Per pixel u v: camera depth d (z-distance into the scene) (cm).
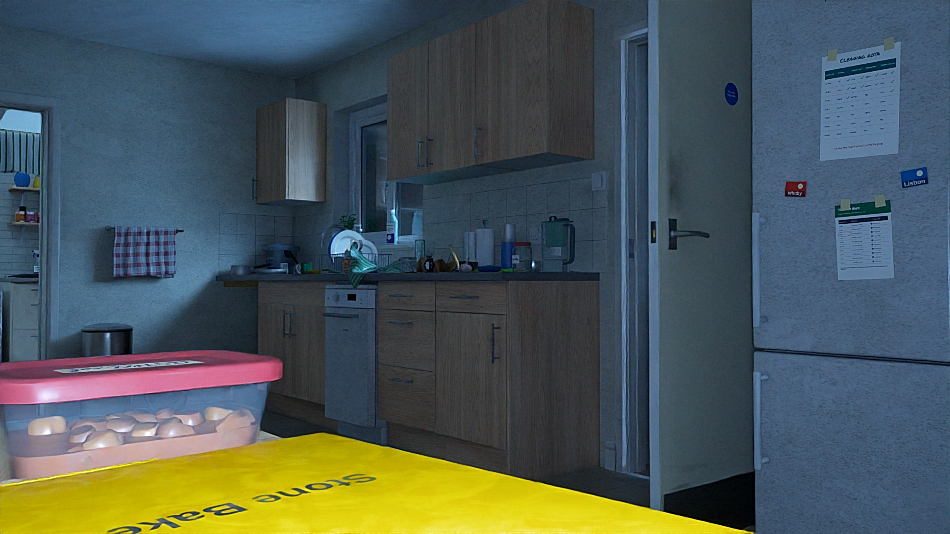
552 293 344.5
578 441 353.8
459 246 445.6
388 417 395.9
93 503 29.8
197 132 556.3
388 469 35.1
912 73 204.2
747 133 275.0
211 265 561.2
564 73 356.2
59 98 498.6
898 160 206.4
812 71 224.7
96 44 514.4
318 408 465.0
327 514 28.3
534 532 26.3
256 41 511.1
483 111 382.3
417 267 411.1
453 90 400.9
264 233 587.2
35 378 43.8
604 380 362.2
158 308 536.8
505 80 370.3
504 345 329.3
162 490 31.6
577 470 353.0
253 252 581.3
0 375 45.3
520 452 330.3
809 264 224.4
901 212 205.6
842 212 217.3
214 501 30.0
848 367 215.5
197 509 29.0
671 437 246.0
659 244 244.1
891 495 206.6
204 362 55.1
